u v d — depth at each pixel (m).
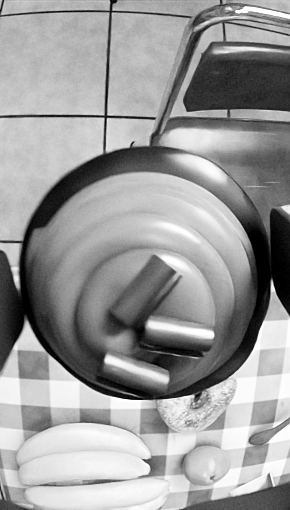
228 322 0.073
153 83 1.158
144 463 0.380
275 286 0.086
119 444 0.385
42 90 1.136
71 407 0.413
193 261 0.069
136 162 0.084
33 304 0.091
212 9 0.340
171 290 0.063
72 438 0.379
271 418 0.430
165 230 0.068
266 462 0.432
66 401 0.412
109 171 0.084
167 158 0.083
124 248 0.068
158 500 0.371
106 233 0.069
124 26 1.147
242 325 0.077
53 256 0.075
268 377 0.427
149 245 0.068
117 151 0.085
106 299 0.066
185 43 0.400
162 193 0.073
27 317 0.094
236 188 0.084
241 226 0.081
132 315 0.063
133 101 1.155
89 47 1.142
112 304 0.065
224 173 0.084
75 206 0.080
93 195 0.079
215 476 0.375
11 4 1.118
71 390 0.412
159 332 0.063
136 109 1.156
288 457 0.434
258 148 0.719
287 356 0.428
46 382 0.410
